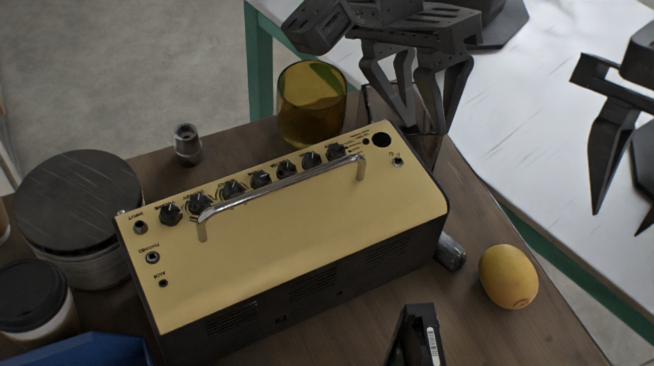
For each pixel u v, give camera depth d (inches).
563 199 32.34
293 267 21.21
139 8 87.86
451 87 22.79
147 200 28.17
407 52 24.67
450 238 27.06
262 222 21.94
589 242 30.97
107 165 24.85
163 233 21.47
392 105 24.84
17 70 80.01
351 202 22.63
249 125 30.95
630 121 19.83
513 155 33.78
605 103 19.47
